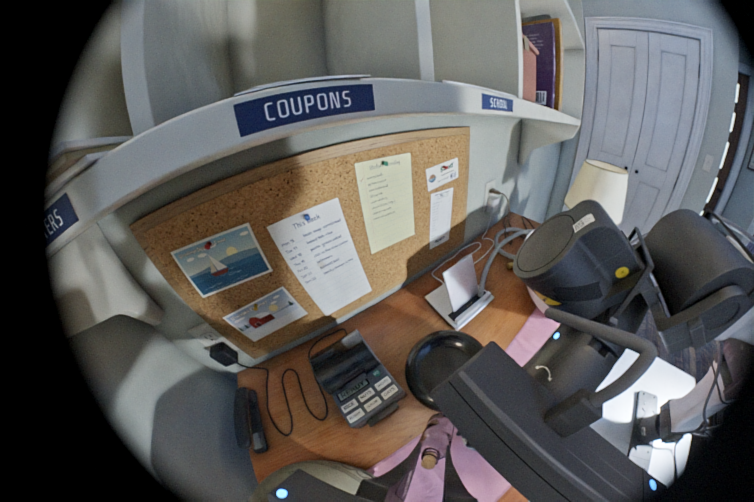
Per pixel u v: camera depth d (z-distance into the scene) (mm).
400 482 59
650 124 636
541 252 99
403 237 440
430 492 109
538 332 357
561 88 315
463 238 630
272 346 301
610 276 70
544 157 1015
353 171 306
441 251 568
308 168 256
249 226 222
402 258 466
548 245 97
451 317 420
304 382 283
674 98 422
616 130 871
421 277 569
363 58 135
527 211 1110
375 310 470
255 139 54
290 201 255
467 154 483
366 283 418
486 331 390
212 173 175
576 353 77
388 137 325
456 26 183
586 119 1014
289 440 165
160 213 122
